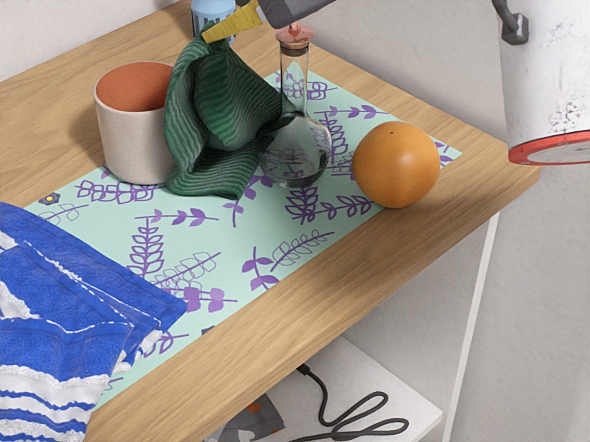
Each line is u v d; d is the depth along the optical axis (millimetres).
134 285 677
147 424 590
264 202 750
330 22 918
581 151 411
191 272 692
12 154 810
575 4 382
